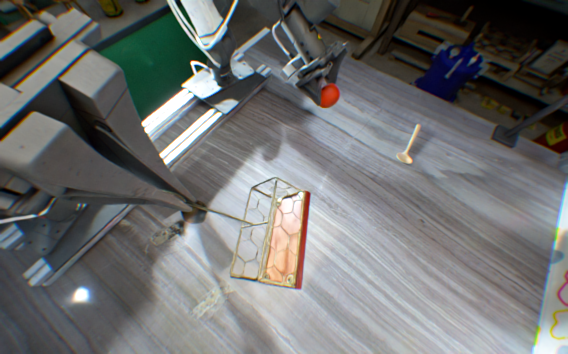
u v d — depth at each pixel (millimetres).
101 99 89
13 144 69
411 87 745
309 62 488
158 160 140
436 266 503
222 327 451
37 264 464
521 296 478
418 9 1876
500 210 561
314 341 442
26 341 439
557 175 604
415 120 684
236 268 499
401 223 545
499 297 477
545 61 1698
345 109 702
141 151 127
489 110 1885
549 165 618
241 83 686
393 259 509
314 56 475
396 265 503
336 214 554
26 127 72
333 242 525
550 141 1527
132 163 139
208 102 652
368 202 568
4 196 110
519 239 530
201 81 675
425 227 541
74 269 497
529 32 1742
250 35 2311
